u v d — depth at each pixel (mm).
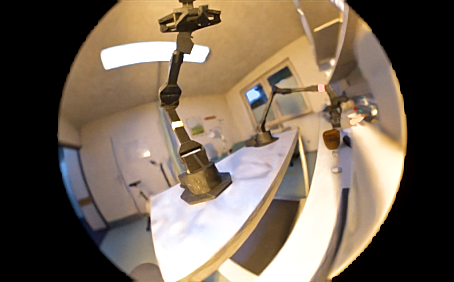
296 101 1995
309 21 273
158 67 1156
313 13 197
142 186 1559
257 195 208
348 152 197
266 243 452
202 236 125
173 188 416
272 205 833
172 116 391
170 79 322
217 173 333
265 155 466
